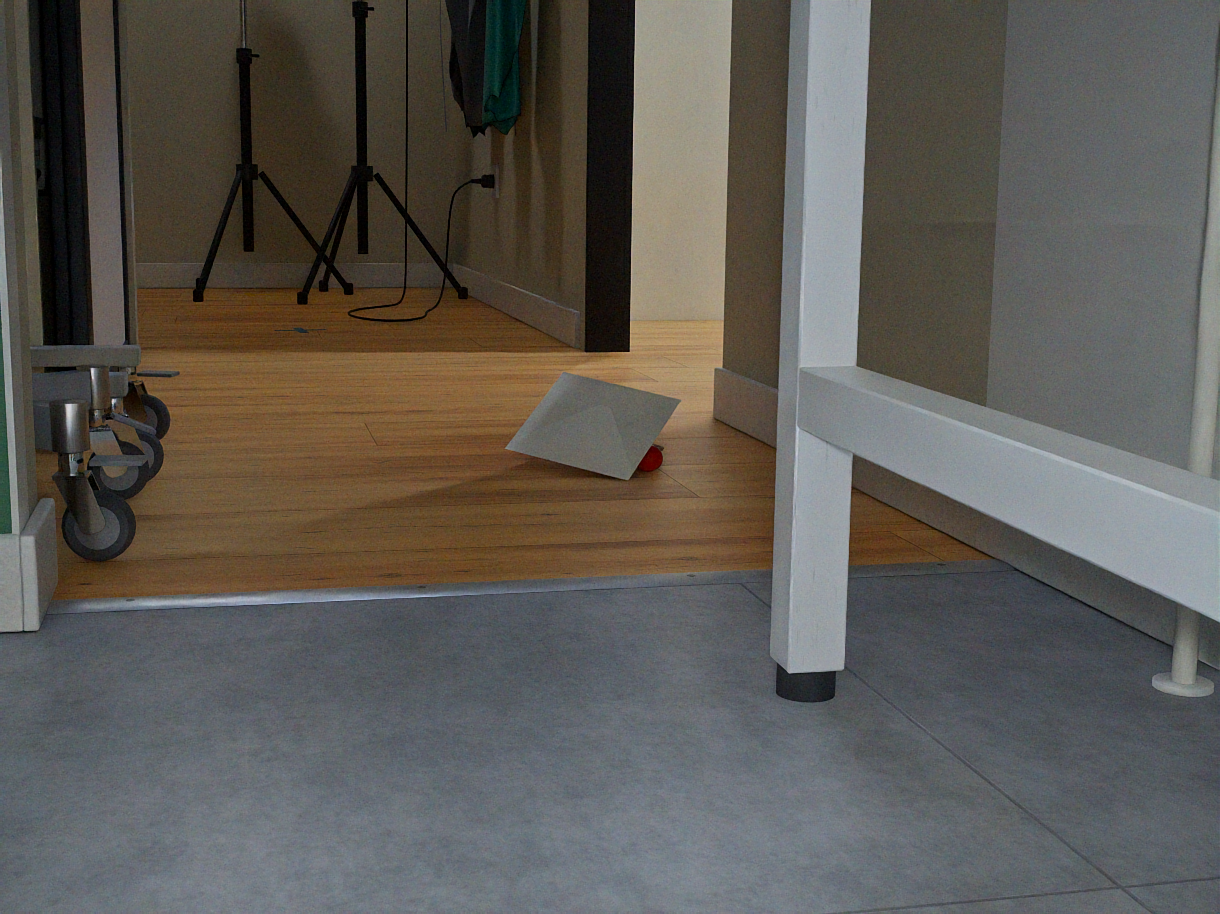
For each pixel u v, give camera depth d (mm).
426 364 2885
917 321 1624
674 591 1323
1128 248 1241
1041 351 1378
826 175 988
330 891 762
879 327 1719
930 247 1589
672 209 3792
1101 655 1159
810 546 1027
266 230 4713
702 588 1334
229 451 1959
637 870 789
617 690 1066
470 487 1753
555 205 3383
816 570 1031
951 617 1255
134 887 763
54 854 799
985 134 1469
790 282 1016
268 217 4708
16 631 1178
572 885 772
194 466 1856
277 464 1876
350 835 827
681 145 3771
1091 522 659
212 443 2015
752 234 2125
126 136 2865
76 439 1369
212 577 1349
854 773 922
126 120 2860
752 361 2138
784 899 760
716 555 1452
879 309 1718
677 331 3569
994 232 1456
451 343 3251
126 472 1649
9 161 1176
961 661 1140
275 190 4431
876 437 883
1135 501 625
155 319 3692
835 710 1031
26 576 1171
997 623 1240
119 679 1075
